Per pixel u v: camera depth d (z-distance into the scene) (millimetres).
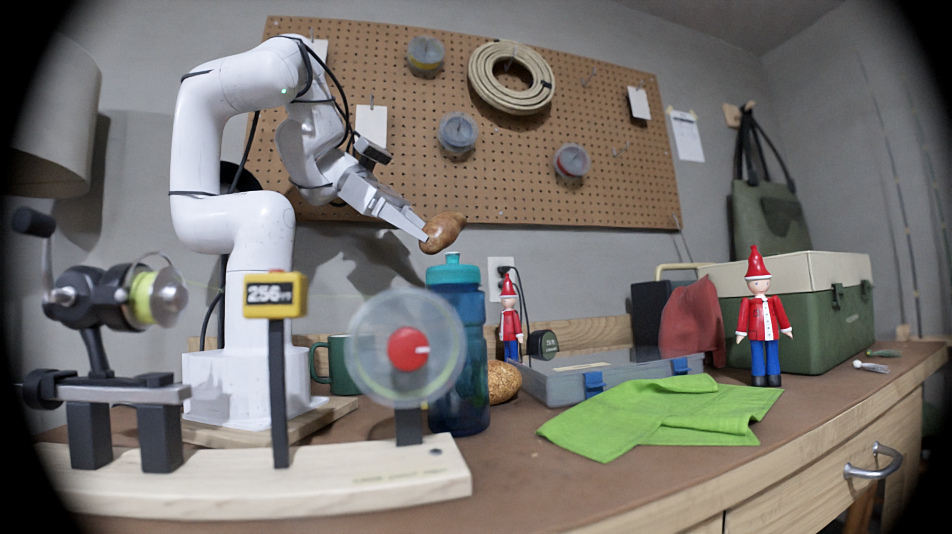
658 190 1005
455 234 587
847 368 416
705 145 1139
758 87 1323
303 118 514
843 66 1021
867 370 386
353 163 615
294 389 369
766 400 351
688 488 216
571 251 915
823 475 293
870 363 382
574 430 336
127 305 193
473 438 339
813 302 418
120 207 621
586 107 978
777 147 1290
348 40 800
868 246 1001
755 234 987
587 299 908
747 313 427
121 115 640
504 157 872
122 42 653
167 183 659
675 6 1130
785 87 1273
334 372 525
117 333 587
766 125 1290
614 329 876
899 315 892
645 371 590
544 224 879
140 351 598
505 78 910
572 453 289
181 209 378
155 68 675
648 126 1035
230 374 329
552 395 486
